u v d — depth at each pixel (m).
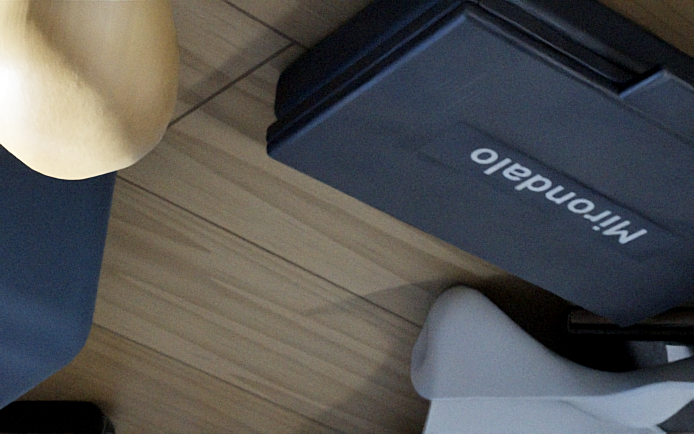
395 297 0.430
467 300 0.410
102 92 0.226
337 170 0.339
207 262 0.427
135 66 0.228
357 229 0.401
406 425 0.504
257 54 0.342
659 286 0.365
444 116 0.317
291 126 0.332
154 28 0.232
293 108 0.333
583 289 0.371
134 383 0.503
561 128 0.315
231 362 0.480
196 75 0.351
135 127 0.232
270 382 0.489
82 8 0.226
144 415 0.525
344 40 0.323
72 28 0.224
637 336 0.416
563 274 0.366
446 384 0.406
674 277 0.361
